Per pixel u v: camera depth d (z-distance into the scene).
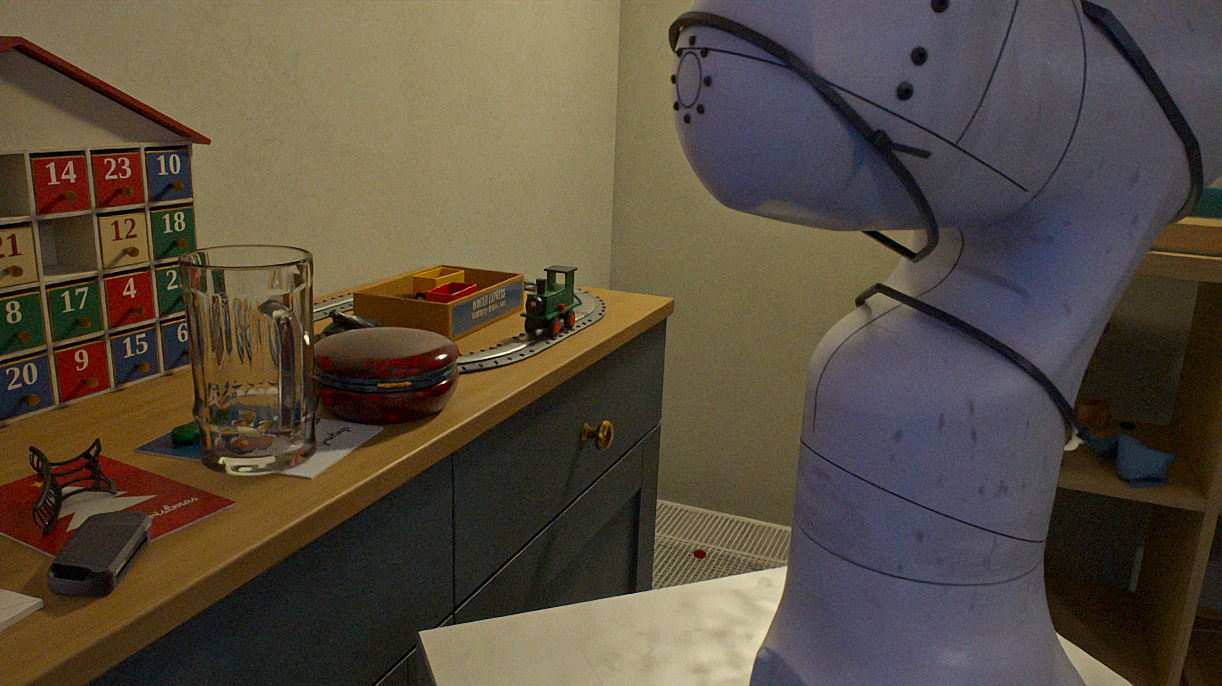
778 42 0.301
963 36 0.305
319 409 0.791
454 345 0.805
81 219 0.778
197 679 0.539
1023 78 0.318
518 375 0.903
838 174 0.317
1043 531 0.390
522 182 1.692
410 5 1.311
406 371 0.744
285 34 1.095
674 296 2.099
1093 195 0.353
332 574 0.646
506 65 1.582
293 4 1.100
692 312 2.091
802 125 0.304
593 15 1.876
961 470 0.363
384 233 1.328
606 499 1.139
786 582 0.441
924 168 0.320
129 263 0.809
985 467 0.363
